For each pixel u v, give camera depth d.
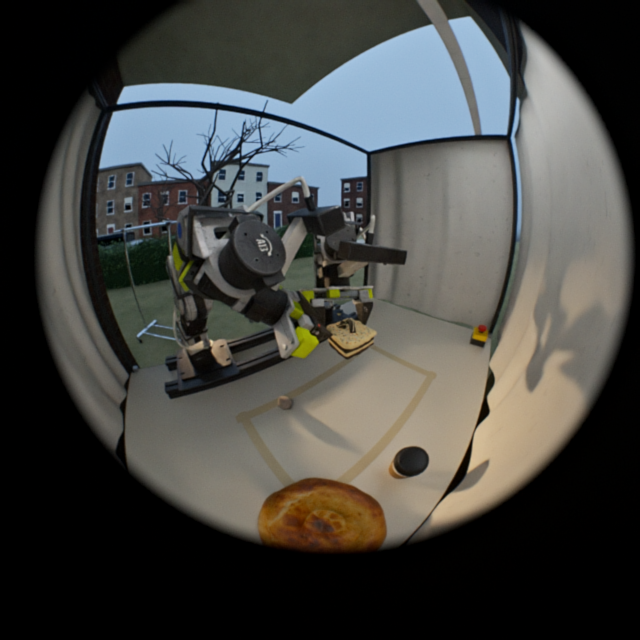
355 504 0.081
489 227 0.568
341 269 0.340
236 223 0.143
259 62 0.716
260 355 0.493
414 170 0.784
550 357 0.094
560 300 0.118
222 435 0.211
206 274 0.154
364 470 0.171
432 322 0.746
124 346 0.598
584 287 0.061
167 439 0.124
